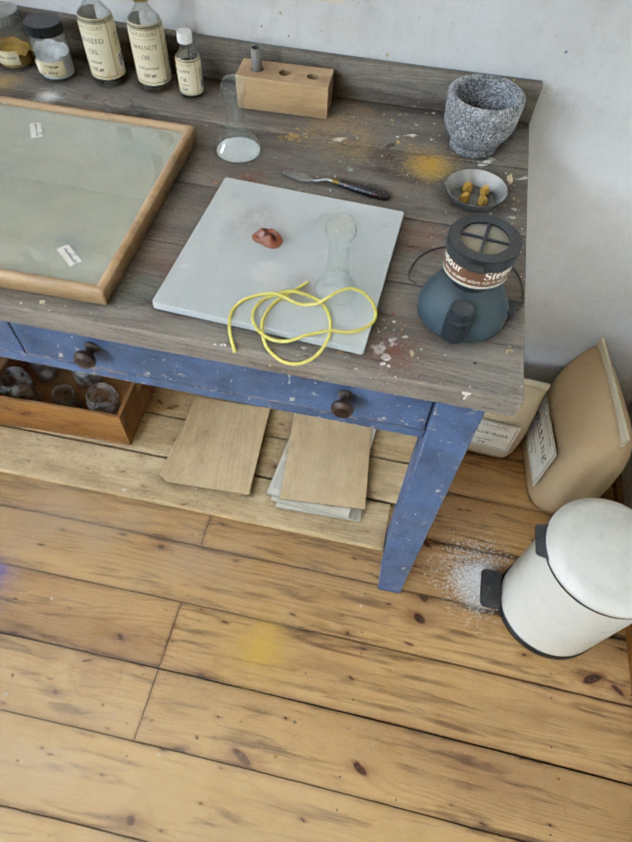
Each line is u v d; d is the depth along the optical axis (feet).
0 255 2.781
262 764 4.222
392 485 4.688
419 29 3.523
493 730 4.393
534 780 4.229
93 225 2.925
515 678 4.618
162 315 2.697
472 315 2.568
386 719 4.406
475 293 2.572
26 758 4.206
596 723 4.447
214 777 4.171
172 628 4.731
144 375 3.160
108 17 3.501
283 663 4.599
